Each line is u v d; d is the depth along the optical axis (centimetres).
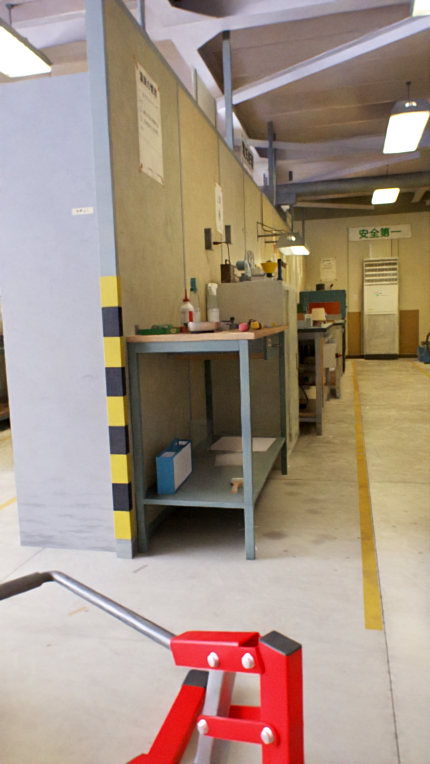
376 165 738.5
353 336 1089.7
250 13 365.7
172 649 94.1
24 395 225.6
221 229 374.0
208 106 362.3
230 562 211.9
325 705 133.0
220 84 518.4
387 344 1046.8
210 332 214.8
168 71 267.3
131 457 218.4
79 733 126.9
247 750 120.2
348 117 626.1
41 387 223.5
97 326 214.9
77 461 223.8
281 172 859.2
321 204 1004.1
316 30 430.4
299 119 626.9
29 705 136.8
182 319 260.0
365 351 1052.1
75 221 211.8
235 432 337.2
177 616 175.0
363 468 331.6
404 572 198.8
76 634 167.0
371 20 418.5
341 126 655.7
